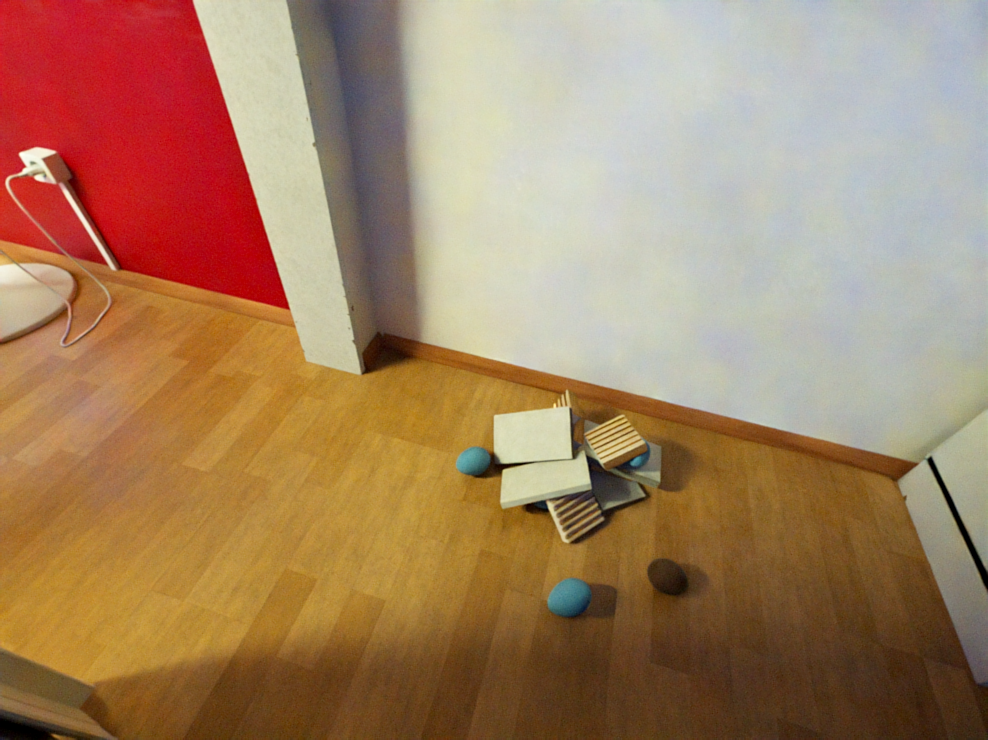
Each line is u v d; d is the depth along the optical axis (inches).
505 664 29.86
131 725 26.61
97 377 44.24
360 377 46.41
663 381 42.81
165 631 29.93
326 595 32.04
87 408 41.67
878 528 38.40
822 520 38.57
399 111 32.62
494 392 46.17
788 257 32.19
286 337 49.74
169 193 43.57
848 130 26.51
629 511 38.03
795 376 38.57
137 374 44.81
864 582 35.16
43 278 52.50
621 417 38.64
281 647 29.70
